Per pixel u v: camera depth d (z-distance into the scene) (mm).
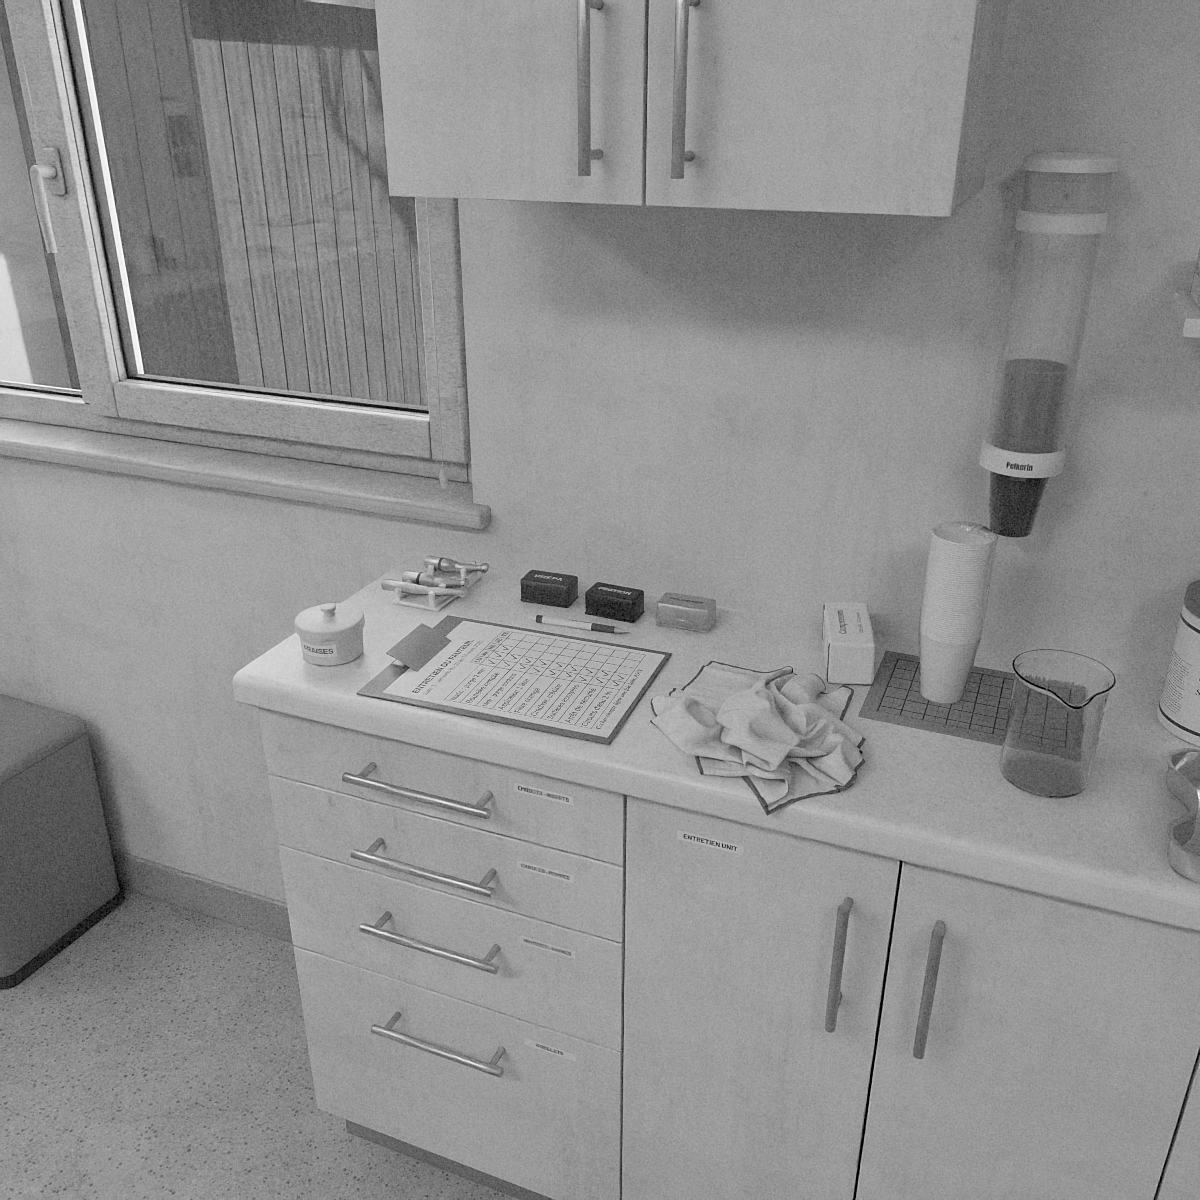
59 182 1746
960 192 998
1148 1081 1098
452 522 1617
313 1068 1642
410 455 1701
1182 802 1102
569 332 1462
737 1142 1356
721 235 1337
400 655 1359
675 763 1172
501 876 1336
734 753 1164
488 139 1101
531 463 1562
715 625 1479
